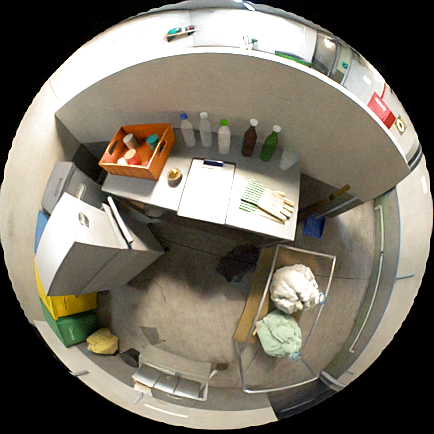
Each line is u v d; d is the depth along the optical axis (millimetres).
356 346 606
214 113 681
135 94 573
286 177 739
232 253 1411
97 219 629
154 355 970
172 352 1138
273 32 1040
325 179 887
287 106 503
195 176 747
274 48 1654
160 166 730
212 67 403
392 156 315
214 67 401
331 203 1152
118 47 549
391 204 1021
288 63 299
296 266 1027
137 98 607
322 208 1312
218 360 1106
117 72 378
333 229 1421
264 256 1250
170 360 976
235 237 1249
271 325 892
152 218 1516
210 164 756
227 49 331
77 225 436
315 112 461
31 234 588
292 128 618
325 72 2347
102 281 809
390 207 1045
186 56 348
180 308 1288
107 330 1117
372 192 706
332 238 1397
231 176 741
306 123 548
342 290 1227
